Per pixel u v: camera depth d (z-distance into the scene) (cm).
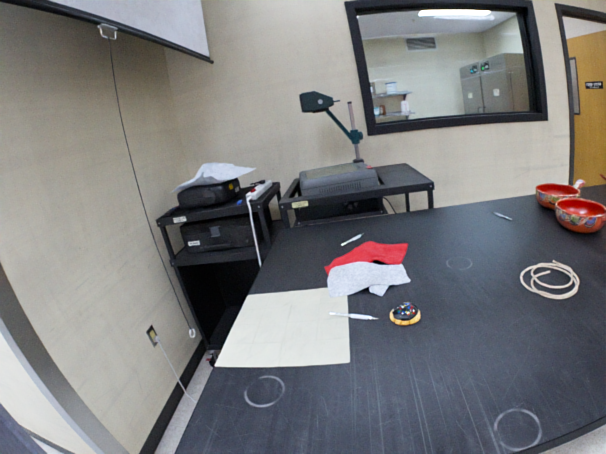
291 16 166.8
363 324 64.9
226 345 65.0
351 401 45.3
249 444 39.3
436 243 95.3
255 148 199.7
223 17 169.2
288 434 40.6
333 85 181.0
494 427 32.8
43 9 47.6
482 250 83.9
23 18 65.8
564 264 64.6
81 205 106.5
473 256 82.0
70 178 100.7
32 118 79.5
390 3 156.8
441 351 51.5
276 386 51.4
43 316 78.3
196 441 40.0
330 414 43.4
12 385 79.9
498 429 32.2
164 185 175.8
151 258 153.8
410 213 126.8
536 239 81.4
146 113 159.6
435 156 190.2
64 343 84.8
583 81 211.2
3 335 63.8
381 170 176.5
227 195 144.6
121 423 100.2
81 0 61.3
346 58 174.1
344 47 171.6
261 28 170.9
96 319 105.1
